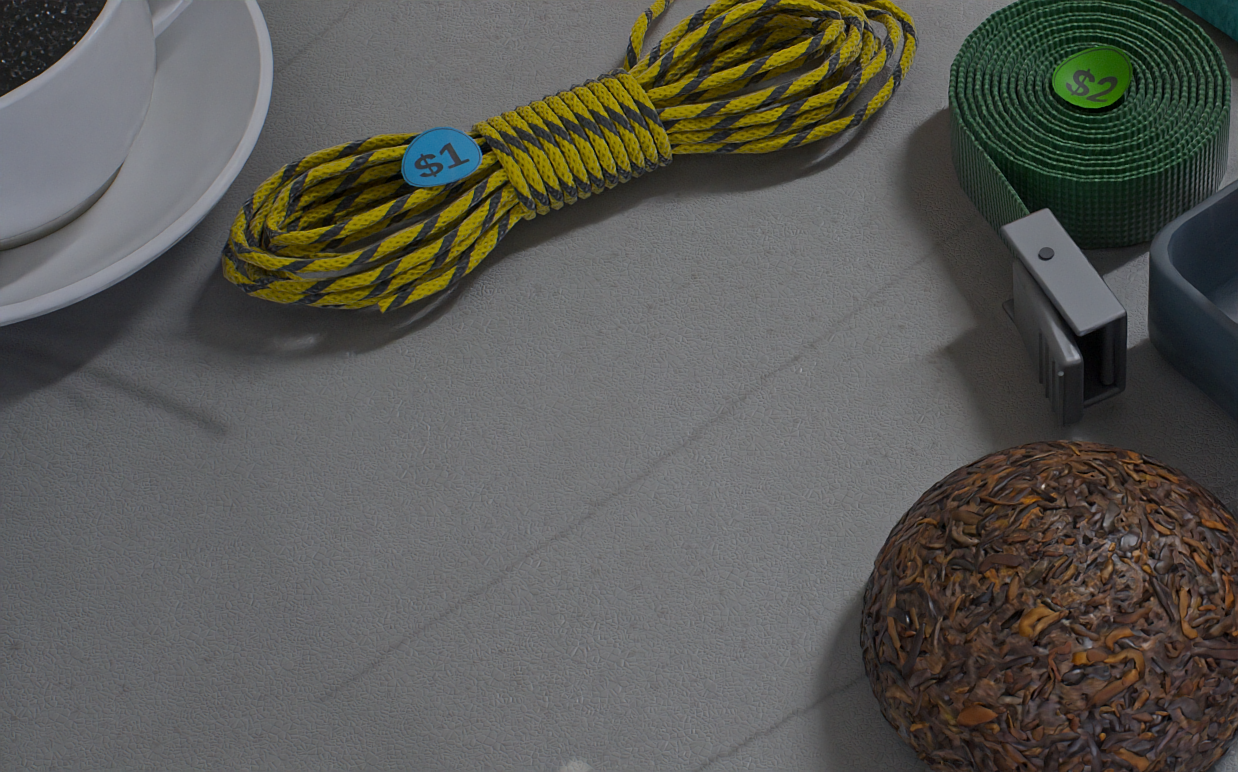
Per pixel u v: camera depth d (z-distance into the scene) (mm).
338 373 708
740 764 646
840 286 722
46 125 682
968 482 645
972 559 626
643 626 666
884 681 635
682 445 695
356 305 712
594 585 673
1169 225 682
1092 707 615
